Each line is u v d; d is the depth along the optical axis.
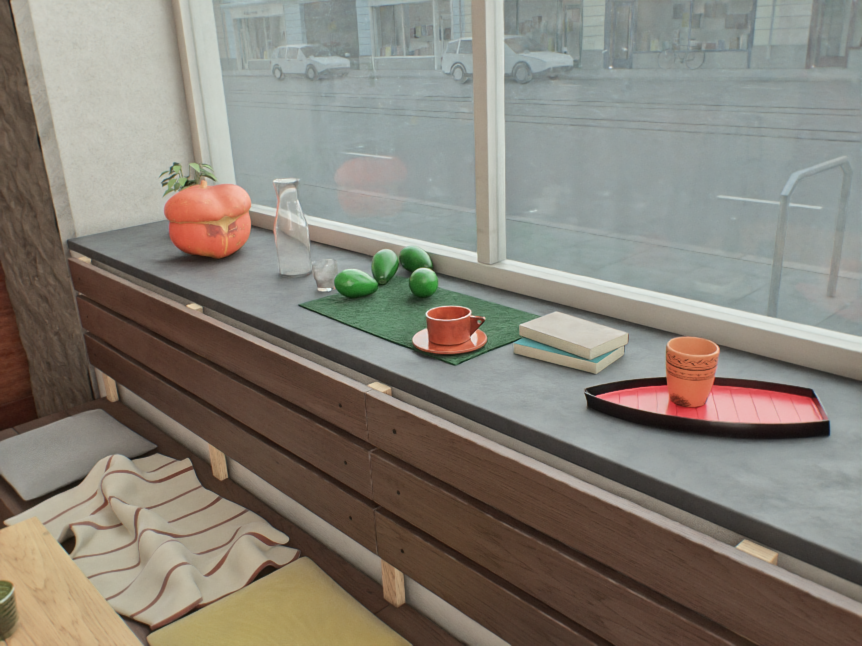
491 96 1.785
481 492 1.274
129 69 2.636
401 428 1.391
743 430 1.164
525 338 1.528
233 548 1.739
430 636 1.538
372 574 1.728
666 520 1.032
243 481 2.101
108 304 2.323
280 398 1.731
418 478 1.395
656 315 1.597
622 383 1.320
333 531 1.806
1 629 1.148
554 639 1.240
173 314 1.992
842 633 0.873
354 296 1.853
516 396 1.338
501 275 1.887
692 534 1.001
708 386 1.237
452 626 1.551
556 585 1.201
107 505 2.004
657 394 1.303
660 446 1.158
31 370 3.403
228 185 2.273
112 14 2.560
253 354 1.730
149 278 2.186
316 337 1.647
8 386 3.382
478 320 1.688
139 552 1.773
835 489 1.032
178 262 2.271
